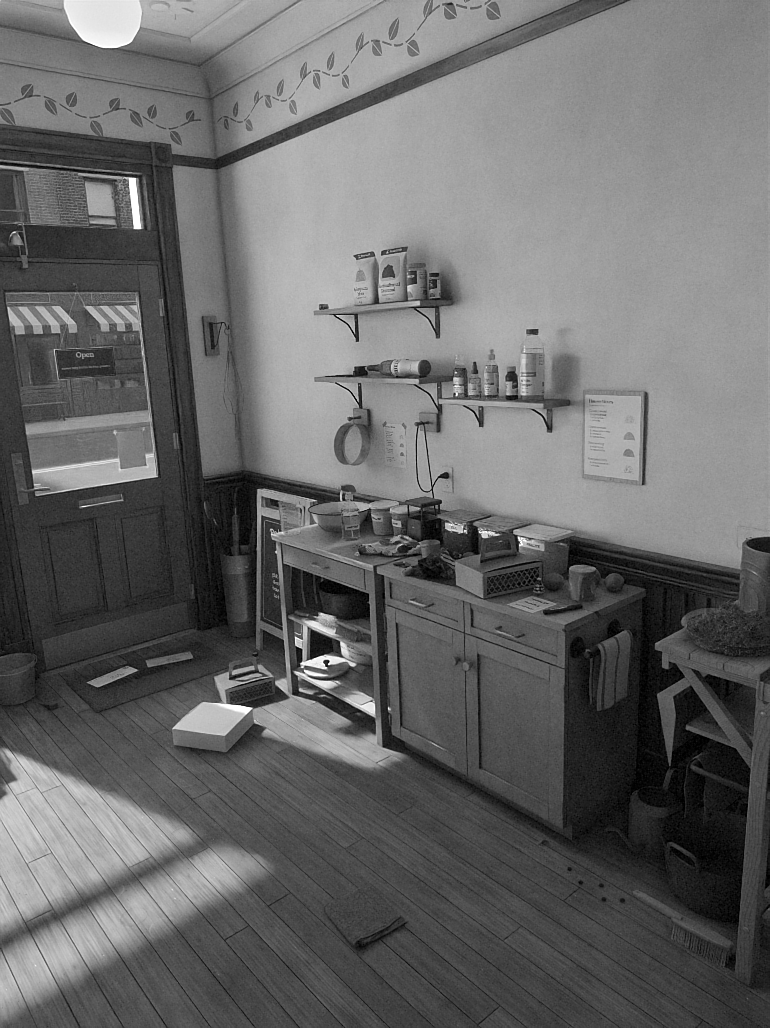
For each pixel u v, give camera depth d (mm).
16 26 3374
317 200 3591
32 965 2115
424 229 3094
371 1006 1937
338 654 3804
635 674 2621
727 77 2103
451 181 2938
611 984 1968
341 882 2389
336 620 3325
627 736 2649
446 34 2826
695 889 2162
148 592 4341
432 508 3354
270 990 1999
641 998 1922
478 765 2733
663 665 1965
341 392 3720
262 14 3379
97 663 4155
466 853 2495
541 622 2348
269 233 3945
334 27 3269
